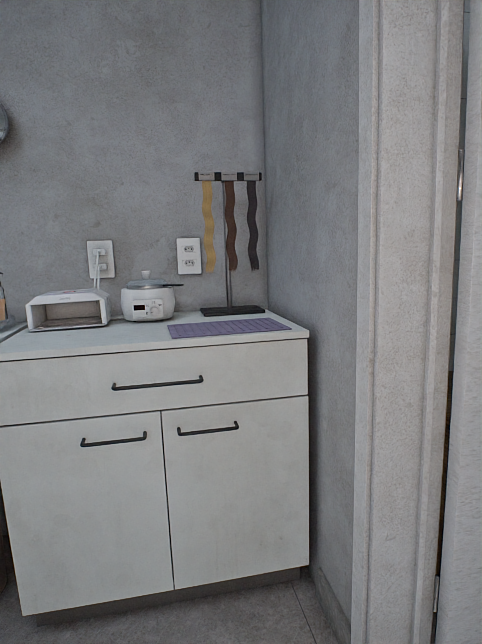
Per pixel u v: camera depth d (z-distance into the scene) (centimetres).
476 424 77.8
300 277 114.4
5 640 103.9
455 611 84.7
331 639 101.9
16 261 131.8
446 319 77.7
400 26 67.0
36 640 103.9
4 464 93.7
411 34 67.6
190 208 140.0
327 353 99.2
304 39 99.5
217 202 141.5
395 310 75.2
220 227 143.1
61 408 94.3
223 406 102.1
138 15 127.4
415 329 76.6
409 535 84.1
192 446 102.1
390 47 67.3
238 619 108.7
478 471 79.7
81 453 96.9
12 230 130.1
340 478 96.4
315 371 107.9
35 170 128.7
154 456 100.6
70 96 127.3
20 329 122.0
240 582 117.9
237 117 138.3
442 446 82.2
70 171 130.7
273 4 120.7
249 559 110.6
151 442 99.9
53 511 97.7
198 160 138.0
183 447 101.7
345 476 93.5
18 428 93.1
